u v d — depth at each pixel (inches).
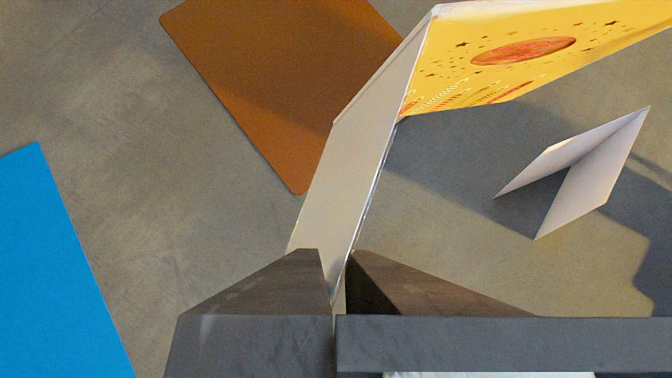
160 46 24.04
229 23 24.32
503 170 22.22
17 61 23.72
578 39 8.24
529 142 22.65
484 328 2.17
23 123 22.71
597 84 23.64
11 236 20.95
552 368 2.03
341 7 24.68
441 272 20.78
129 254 20.88
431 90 10.49
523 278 20.73
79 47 23.99
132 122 22.77
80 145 22.39
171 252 20.92
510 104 23.25
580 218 21.56
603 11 6.91
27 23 24.40
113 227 21.23
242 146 22.45
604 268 20.89
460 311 2.58
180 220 21.36
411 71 5.93
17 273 20.47
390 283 3.45
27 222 21.15
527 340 2.13
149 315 20.11
